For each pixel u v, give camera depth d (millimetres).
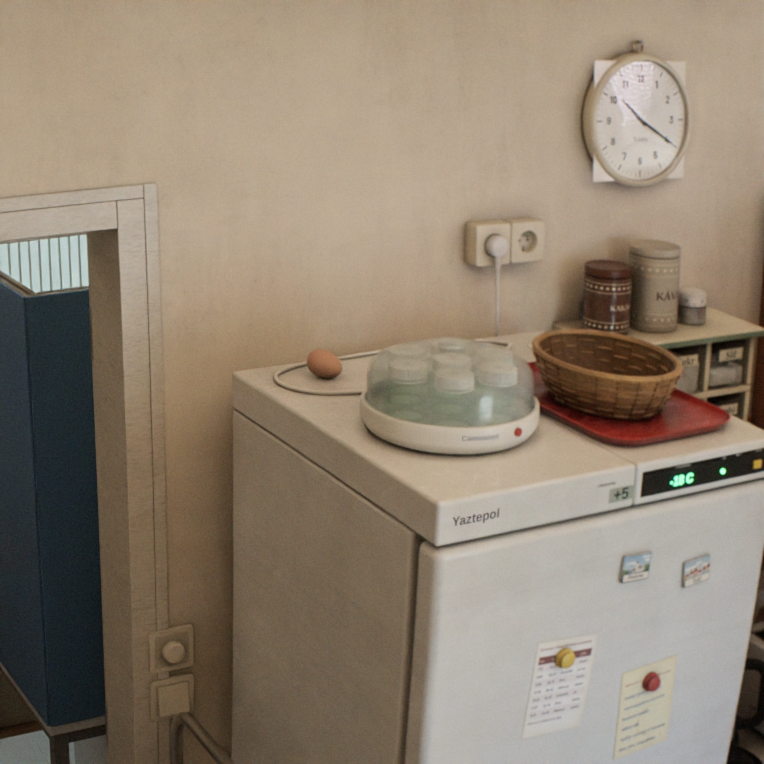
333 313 2423
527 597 1883
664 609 1977
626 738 2043
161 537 2469
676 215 2575
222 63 2212
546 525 1868
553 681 1952
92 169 2213
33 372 2927
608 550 1902
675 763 2104
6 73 2120
